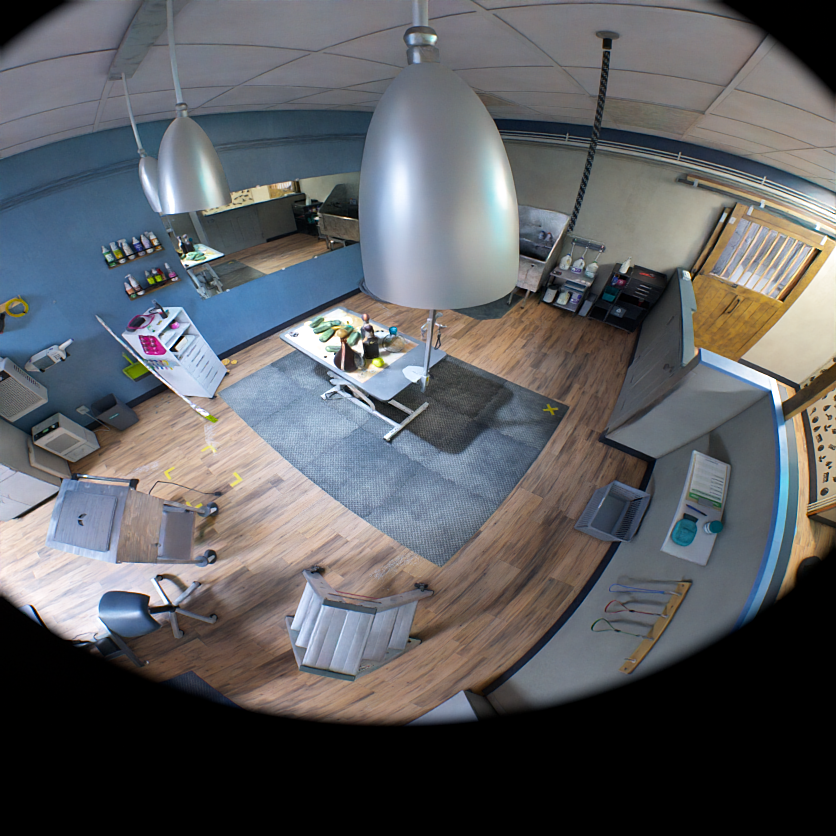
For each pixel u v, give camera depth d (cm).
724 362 112.1
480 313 352.4
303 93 135.6
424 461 194.8
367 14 39.7
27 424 145.6
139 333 175.6
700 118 84.0
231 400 241.6
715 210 197.8
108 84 50.1
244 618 88.5
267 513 157.2
